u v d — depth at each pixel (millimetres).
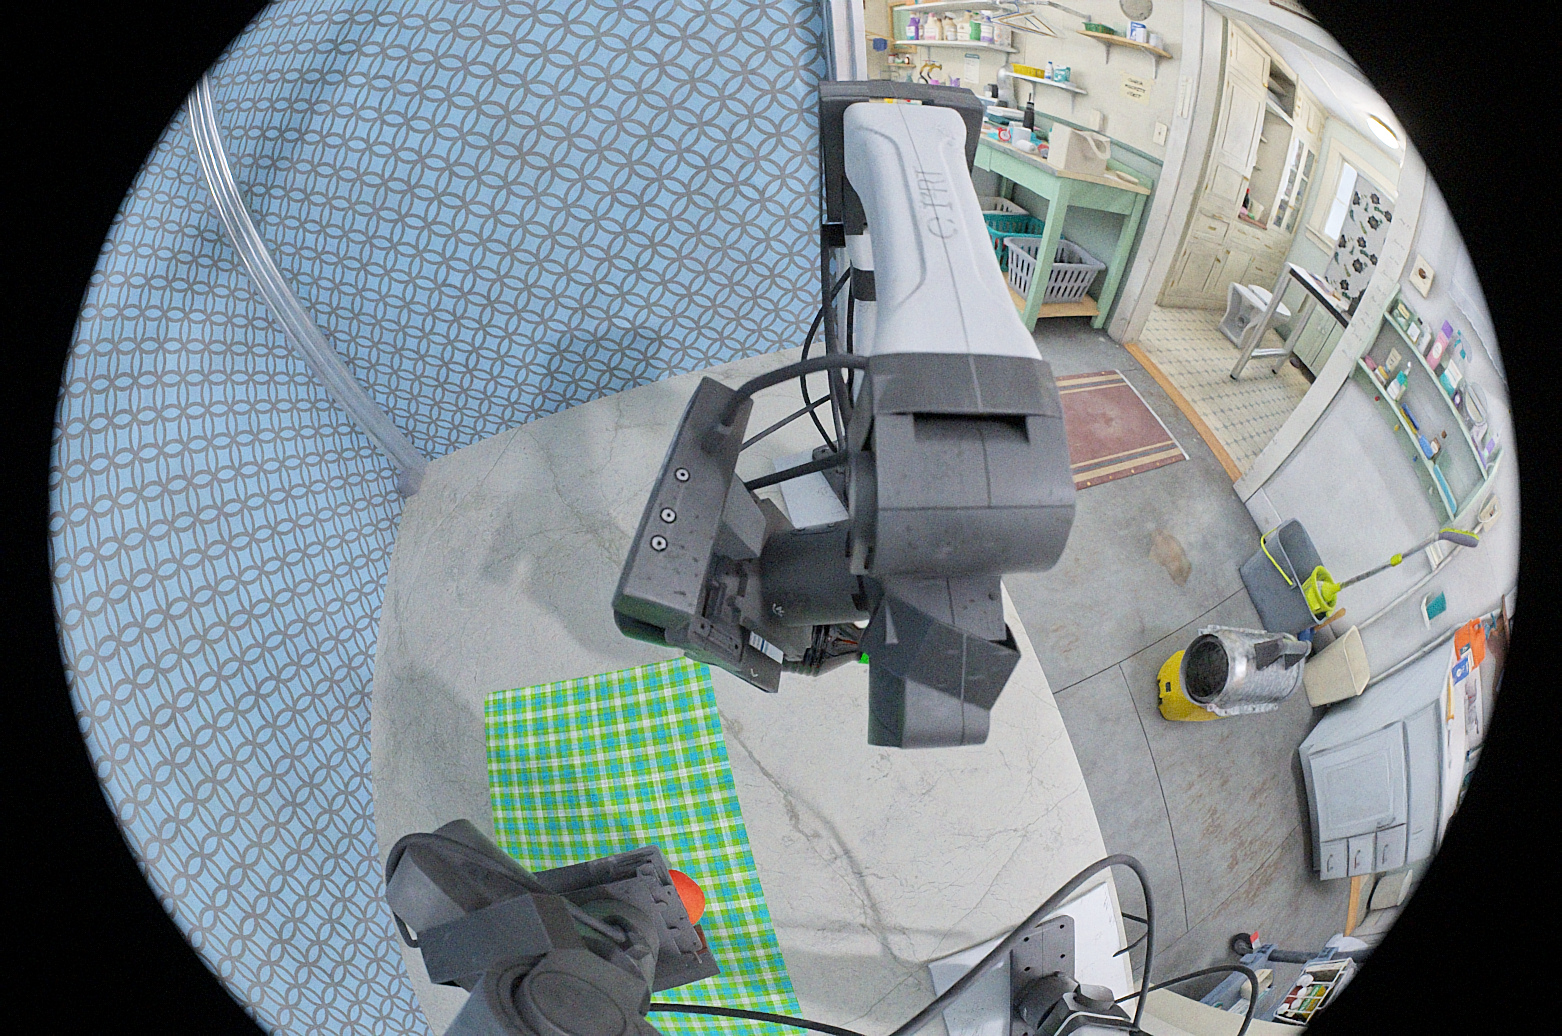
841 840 361
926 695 162
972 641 157
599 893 195
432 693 465
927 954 279
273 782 214
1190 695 837
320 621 399
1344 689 615
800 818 377
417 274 436
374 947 203
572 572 551
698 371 745
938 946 283
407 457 648
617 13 248
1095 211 1666
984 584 176
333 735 353
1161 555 1263
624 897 197
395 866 105
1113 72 962
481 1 161
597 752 423
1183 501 1366
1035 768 372
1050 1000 180
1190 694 841
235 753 174
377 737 425
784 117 421
